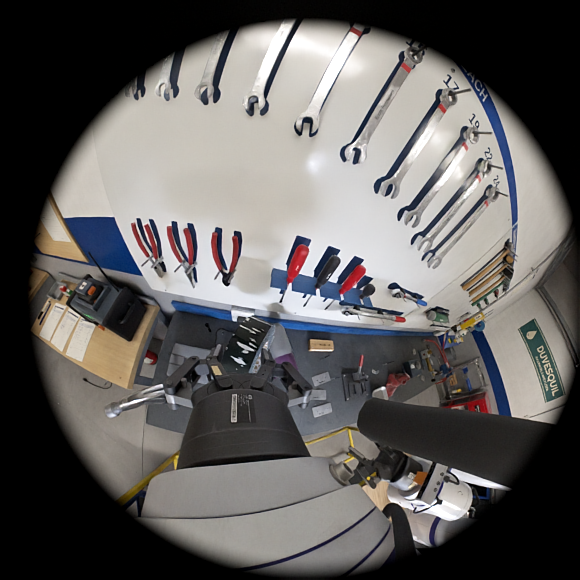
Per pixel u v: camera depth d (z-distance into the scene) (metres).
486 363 1.378
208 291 0.388
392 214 0.231
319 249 0.304
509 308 1.131
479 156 0.083
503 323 1.216
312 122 0.111
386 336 0.914
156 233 0.203
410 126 0.094
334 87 0.066
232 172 0.158
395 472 0.137
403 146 0.124
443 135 0.086
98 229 0.136
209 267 0.313
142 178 0.107
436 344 1.173
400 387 0.699
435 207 0.203
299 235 0.272
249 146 0.130
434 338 1.240
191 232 0.228
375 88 0.059
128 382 0.240
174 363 0.330
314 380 0.564
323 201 0.216
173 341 0.415
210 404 0.055
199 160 0.127
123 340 0.296
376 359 0.761
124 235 0.172
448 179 0.147
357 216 0.240
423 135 0.092
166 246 0.237
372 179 0.180
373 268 0.359
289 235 0.270
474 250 0.282
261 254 0.303
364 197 0.208
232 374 0.116
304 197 0.209
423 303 0.468
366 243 0.293
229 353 0.164
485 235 0.227
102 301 0.208
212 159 0.133
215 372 0.103
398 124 0.097
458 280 0.416
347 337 0.776
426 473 0.099
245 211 0.218
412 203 0.206
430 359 0.973
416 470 0.119
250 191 0.190
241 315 0.485
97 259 0.198
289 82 0.060
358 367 0.685
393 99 0.067
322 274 0.315
